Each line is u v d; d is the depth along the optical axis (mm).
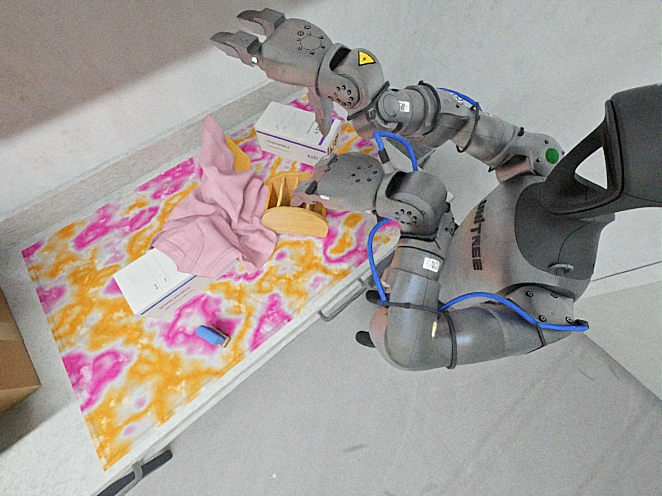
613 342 1263
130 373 499
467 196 1338
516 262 355
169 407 476
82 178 597
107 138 595
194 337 524
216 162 531
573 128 834
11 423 469
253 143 726
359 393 1273
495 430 1210
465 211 1410
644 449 1178
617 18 639
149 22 499
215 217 559
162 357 510
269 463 1167
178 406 477
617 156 217
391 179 289
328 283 566
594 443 1188
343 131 741
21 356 499
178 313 543
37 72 454
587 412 1235
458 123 385
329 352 1347
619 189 229
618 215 877
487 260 392
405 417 1232
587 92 759
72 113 524
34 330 532
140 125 620
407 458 1170
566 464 1158
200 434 1211
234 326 532
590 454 1172
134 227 624
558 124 858
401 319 279
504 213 394
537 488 1126
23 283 572
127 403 479
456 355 292
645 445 1183
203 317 540
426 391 1274
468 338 293
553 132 883
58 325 535
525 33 789
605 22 657
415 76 1165
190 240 515
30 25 413
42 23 419
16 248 605
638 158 207
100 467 443
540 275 338
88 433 462
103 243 608
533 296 322
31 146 520
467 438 1198
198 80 630
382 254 593
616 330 1213
